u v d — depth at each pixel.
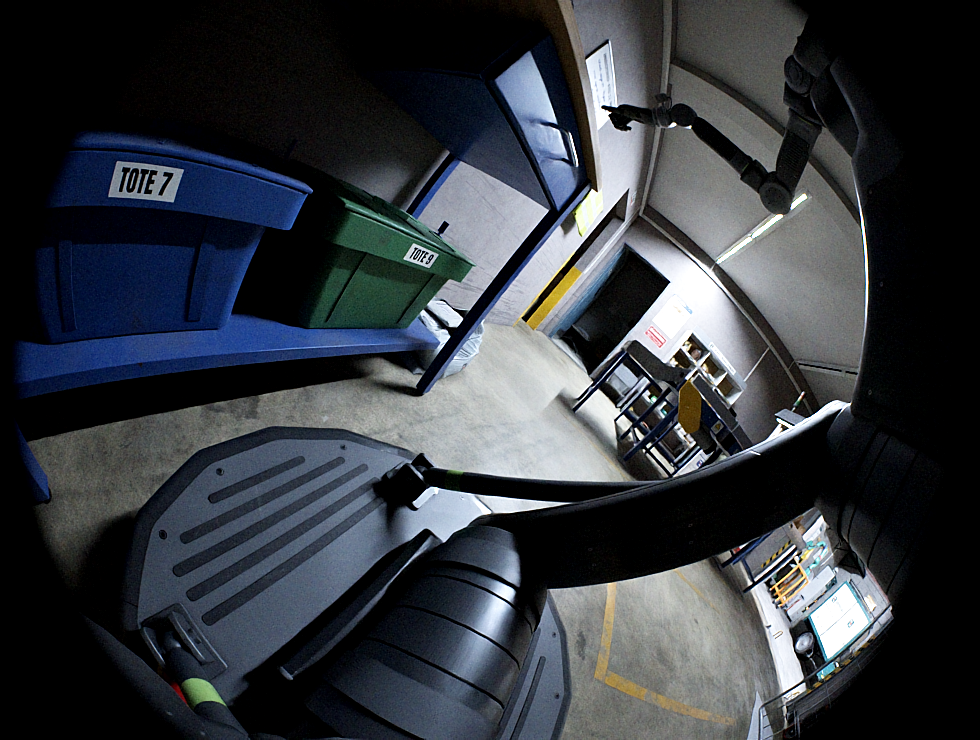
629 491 0.213
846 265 0.858
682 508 0.177
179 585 0.069
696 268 3.415
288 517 0.196
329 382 0.703
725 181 1.742
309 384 0.643
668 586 0.923
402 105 0.501
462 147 0.641
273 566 0.150
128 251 0.105
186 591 0.071
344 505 0.250
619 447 2.240
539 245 0.754
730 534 0.160
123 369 0.141
